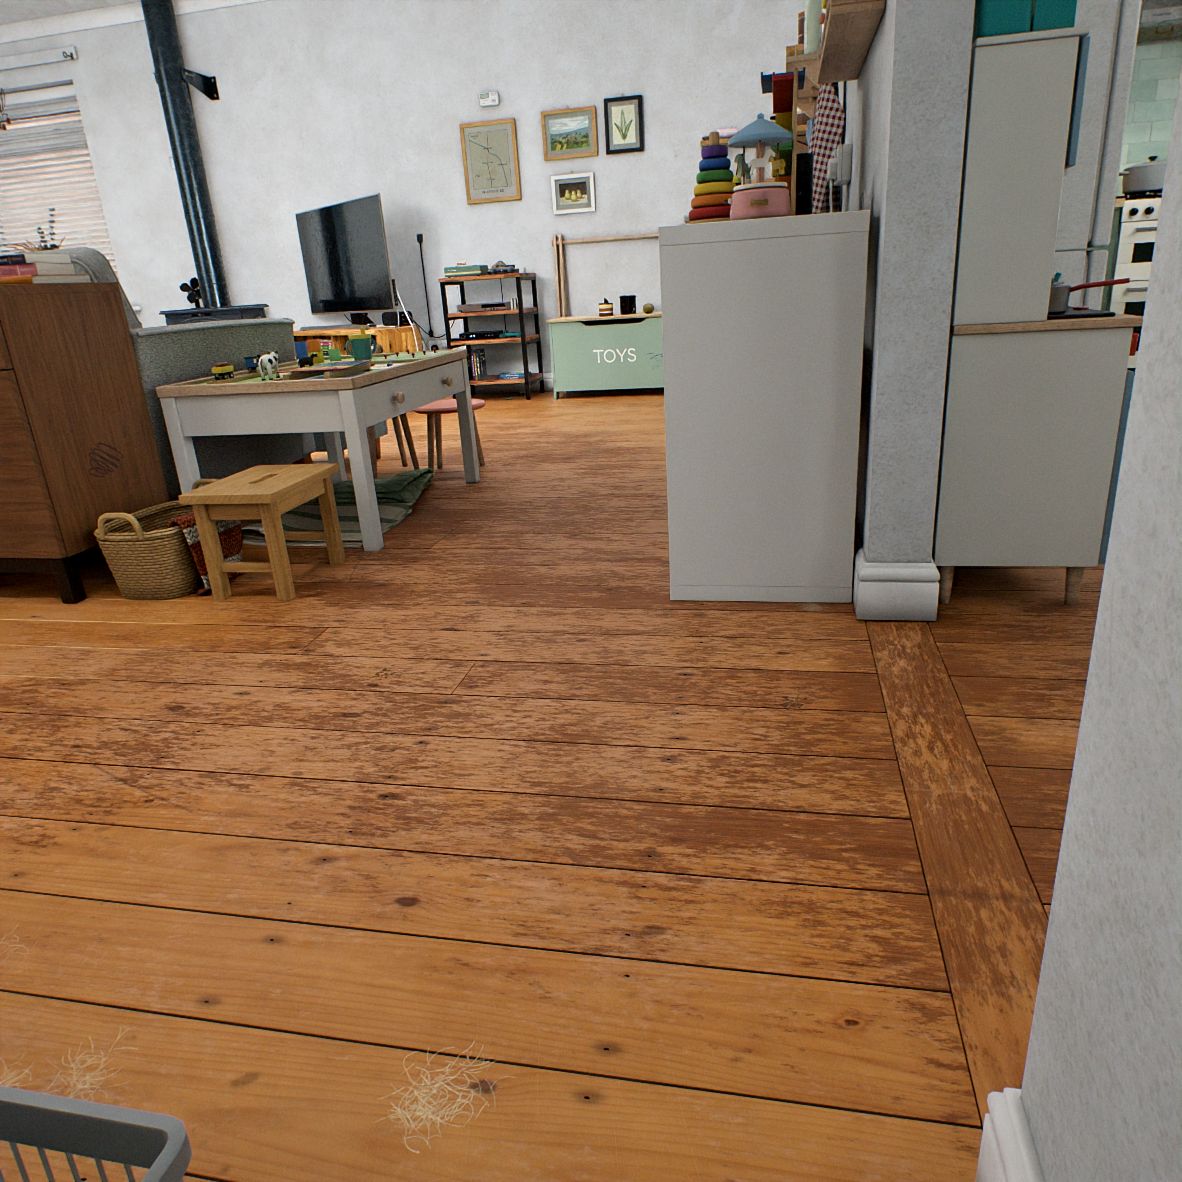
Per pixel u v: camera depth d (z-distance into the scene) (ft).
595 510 8.823
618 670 5.169
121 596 7.138
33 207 20.535
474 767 4.225
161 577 6.887
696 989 2.819
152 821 3.950
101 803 4.125
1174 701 1.235
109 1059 2.698
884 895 3.181
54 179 20.154
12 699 5.328
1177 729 1.224
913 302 4.952
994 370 5.197
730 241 5.296
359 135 17.925
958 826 3.541
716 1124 2.364
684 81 16.331
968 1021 2.630
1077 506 5.374
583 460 11.349
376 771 4.247
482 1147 2.344
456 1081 2.546
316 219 17.875
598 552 7.451
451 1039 2.691
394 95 17.502
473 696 4.961
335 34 17.320
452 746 4.433
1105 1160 1.455
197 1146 2.397
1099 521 5.378
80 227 20.494
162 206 19.364
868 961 2.885
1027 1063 1.909
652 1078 2.514
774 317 5.398
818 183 8.348
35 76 18.907
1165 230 1.284
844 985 2.794
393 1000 2.856
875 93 5.422
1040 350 5.106
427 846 3.642
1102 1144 1.469
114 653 5.944
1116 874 1.433
